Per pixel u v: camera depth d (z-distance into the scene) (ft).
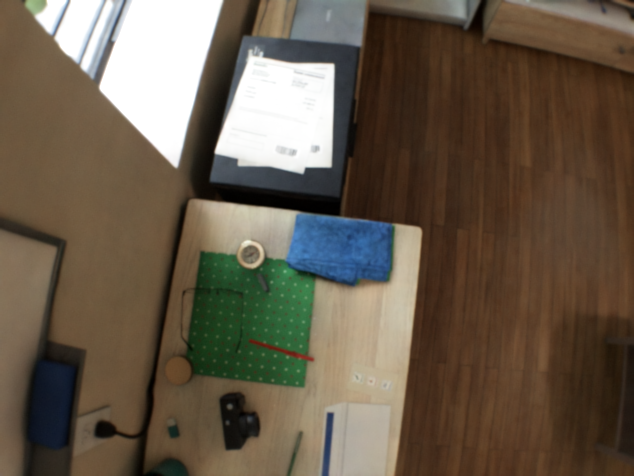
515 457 4.872
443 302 5.307
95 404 2.135
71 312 1.858
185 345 2.884
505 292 5.316
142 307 2.663
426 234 5.494
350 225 2.900
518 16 5.165
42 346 1.600
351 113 3.093
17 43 1.251
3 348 1.375
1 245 1.331
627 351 4.637
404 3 5.983
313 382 2.821
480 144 5.749
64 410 1.507
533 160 5.690
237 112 3.096
